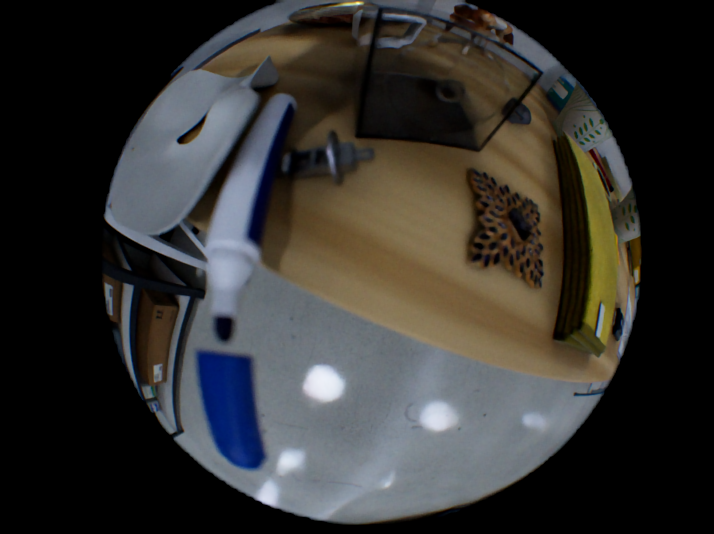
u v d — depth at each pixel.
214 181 0.087
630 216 0.092
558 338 0.088
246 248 0.052
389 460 0.777
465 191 0.104
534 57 0.154
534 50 0.129
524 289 0.096
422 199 0.099
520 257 0.092
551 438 0.834
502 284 0.095
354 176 0.097
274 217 0.087
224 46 0.148
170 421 0.462
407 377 0.911
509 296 0.094
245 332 0.857
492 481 0.703
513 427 0.880
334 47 0.130
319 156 0.088
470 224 0.100
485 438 0.851
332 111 0.105
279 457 0.696
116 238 0.349
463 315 0.089
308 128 0.100
